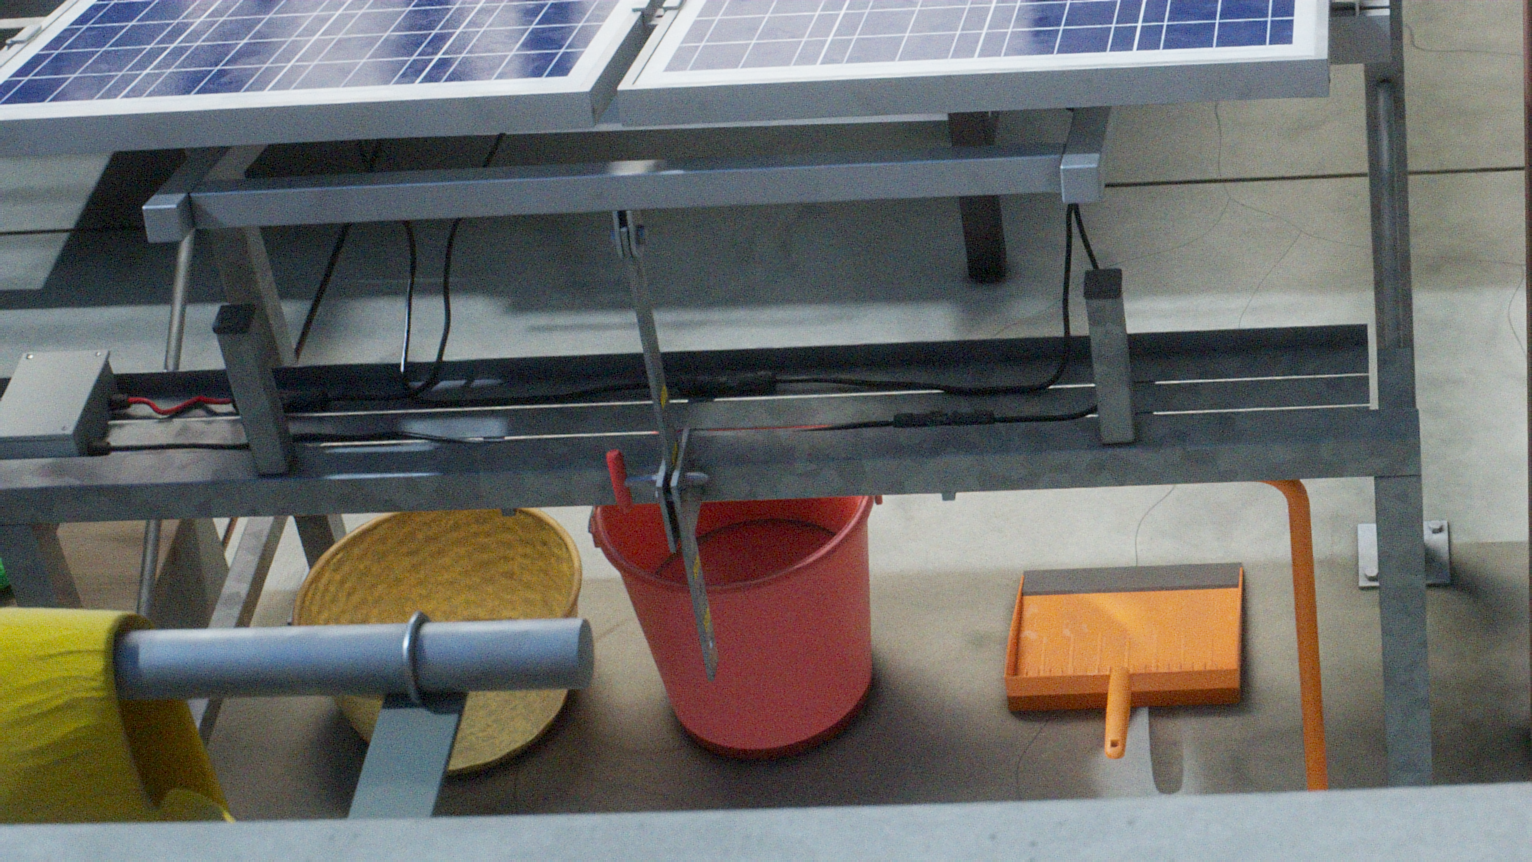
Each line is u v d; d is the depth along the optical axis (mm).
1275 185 4127
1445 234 4032
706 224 4101
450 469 2666
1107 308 2584
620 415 2812
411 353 3908
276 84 2474
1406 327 3353
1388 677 2817
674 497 2586
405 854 726
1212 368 2838
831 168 2456
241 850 727
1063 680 3366
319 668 1101
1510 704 3376
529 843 728
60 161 4269
